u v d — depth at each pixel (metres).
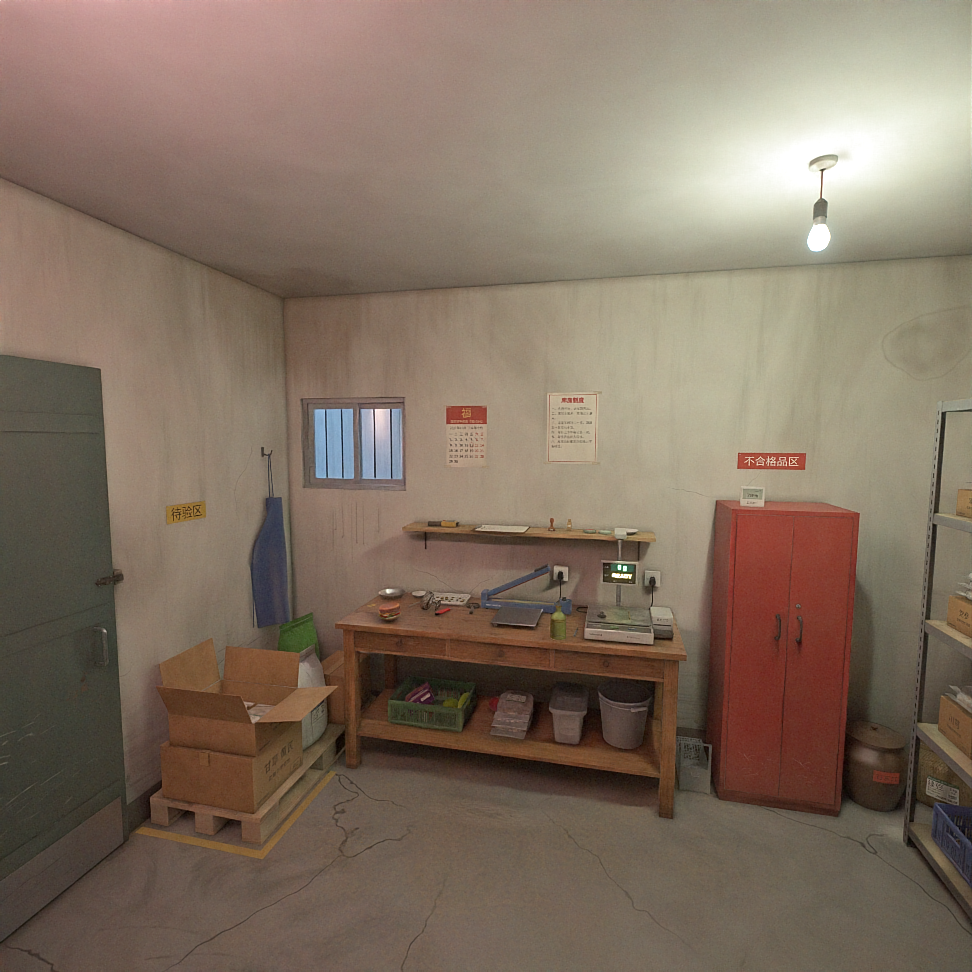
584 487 3.190
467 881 2.231
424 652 2.832
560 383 3.170
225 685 2.859
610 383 3.105
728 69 1.341
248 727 2.426
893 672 2.896
